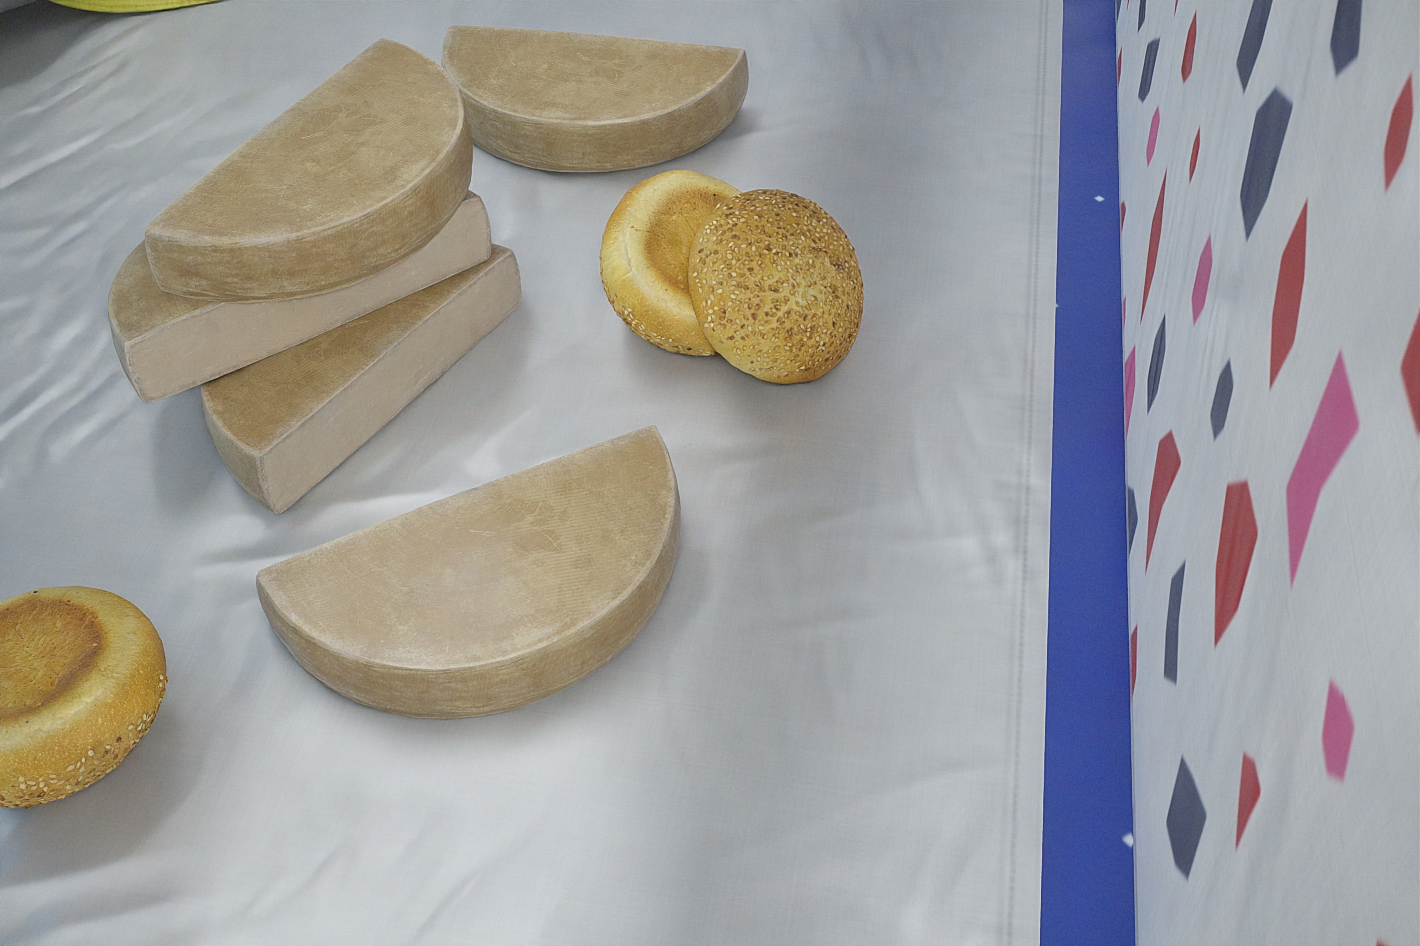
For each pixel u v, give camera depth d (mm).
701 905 426
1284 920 283
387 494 533
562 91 659
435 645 454
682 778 454
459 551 476
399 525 483
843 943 418
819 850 438
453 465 543
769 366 545
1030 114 700
